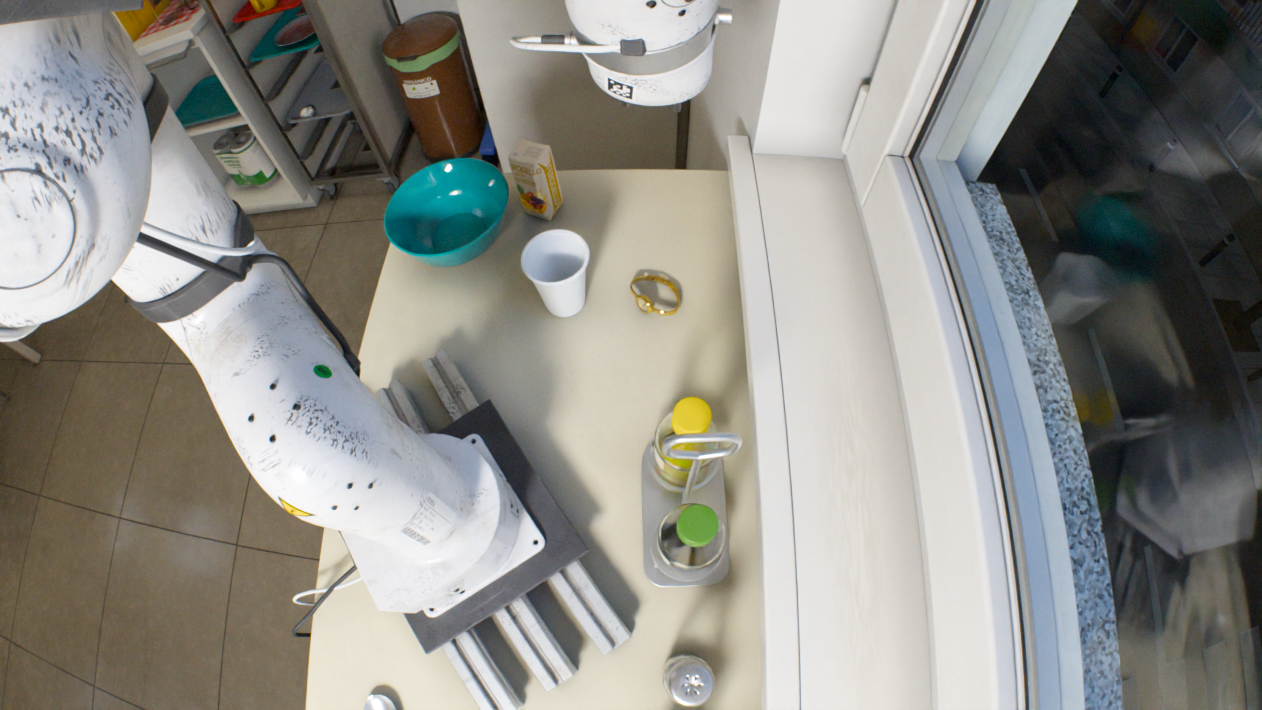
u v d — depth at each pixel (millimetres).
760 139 542
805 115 510
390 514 288
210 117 1434
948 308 335
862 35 420
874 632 349
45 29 61
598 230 670
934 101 348
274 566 1298
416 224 653
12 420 1467
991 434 295
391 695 430
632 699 436
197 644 1170
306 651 1196
